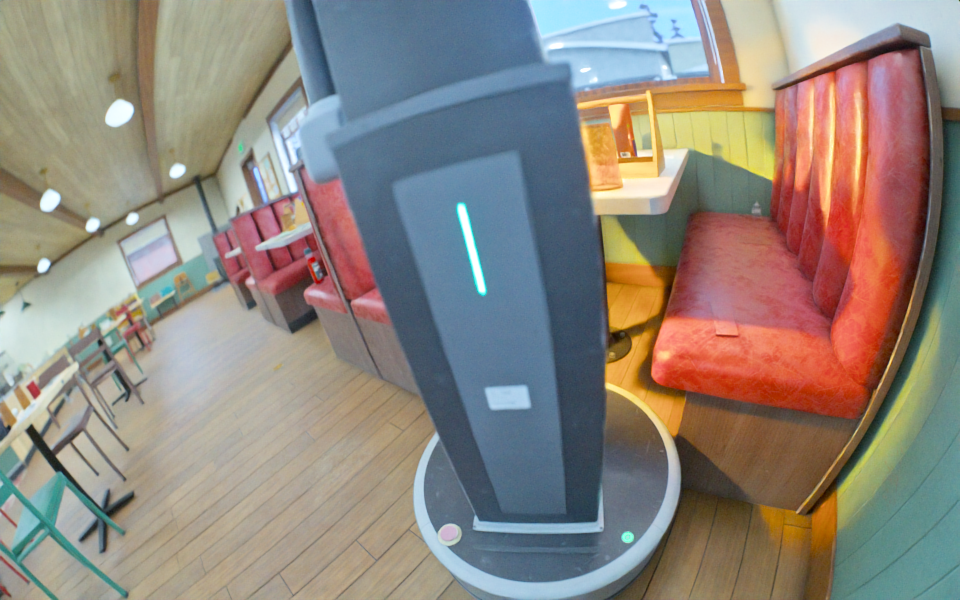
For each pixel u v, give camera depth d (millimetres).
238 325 3121
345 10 208
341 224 1212
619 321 1474
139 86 1445
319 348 2054
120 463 1275
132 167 2988
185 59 1657
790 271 628
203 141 3959
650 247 1581
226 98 2964
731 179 1125
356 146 263
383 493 963
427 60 226
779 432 451
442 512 597
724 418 538
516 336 321
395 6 203
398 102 250
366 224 299
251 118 3753
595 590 399
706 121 1069
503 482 453
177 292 6169
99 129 1580
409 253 305
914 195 127
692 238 1006
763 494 519
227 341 2757
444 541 534
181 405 1813
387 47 225
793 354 420
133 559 663
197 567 698
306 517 908
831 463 363
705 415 569
